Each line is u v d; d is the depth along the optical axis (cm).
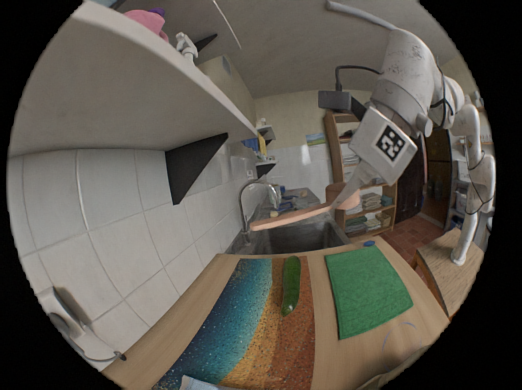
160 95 10.6
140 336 7.9
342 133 186.3
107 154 17.1
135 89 7.8
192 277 35.0
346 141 162.0
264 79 155.0
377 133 7.8
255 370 6.0
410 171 133.1
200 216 47.1
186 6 11.7
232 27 63.6
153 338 9.3
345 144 187.2
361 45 61.8
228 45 34.7
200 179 50.7
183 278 31.3
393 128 6.5
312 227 85.6
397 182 146.6
